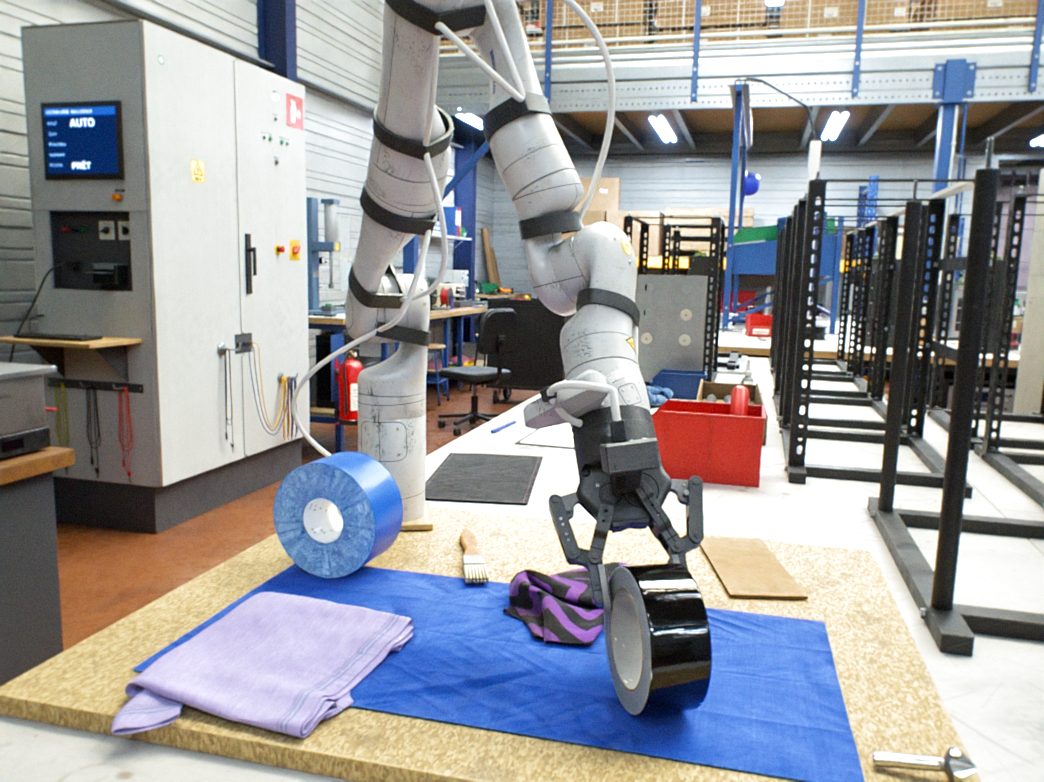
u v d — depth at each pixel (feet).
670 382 8.097
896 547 3.601
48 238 12.059
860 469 5.043
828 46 22.324
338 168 23.383
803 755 2.023
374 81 25.173
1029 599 3.225
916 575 3.268
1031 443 6.075
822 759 2.009
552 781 1.907
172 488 12.603
